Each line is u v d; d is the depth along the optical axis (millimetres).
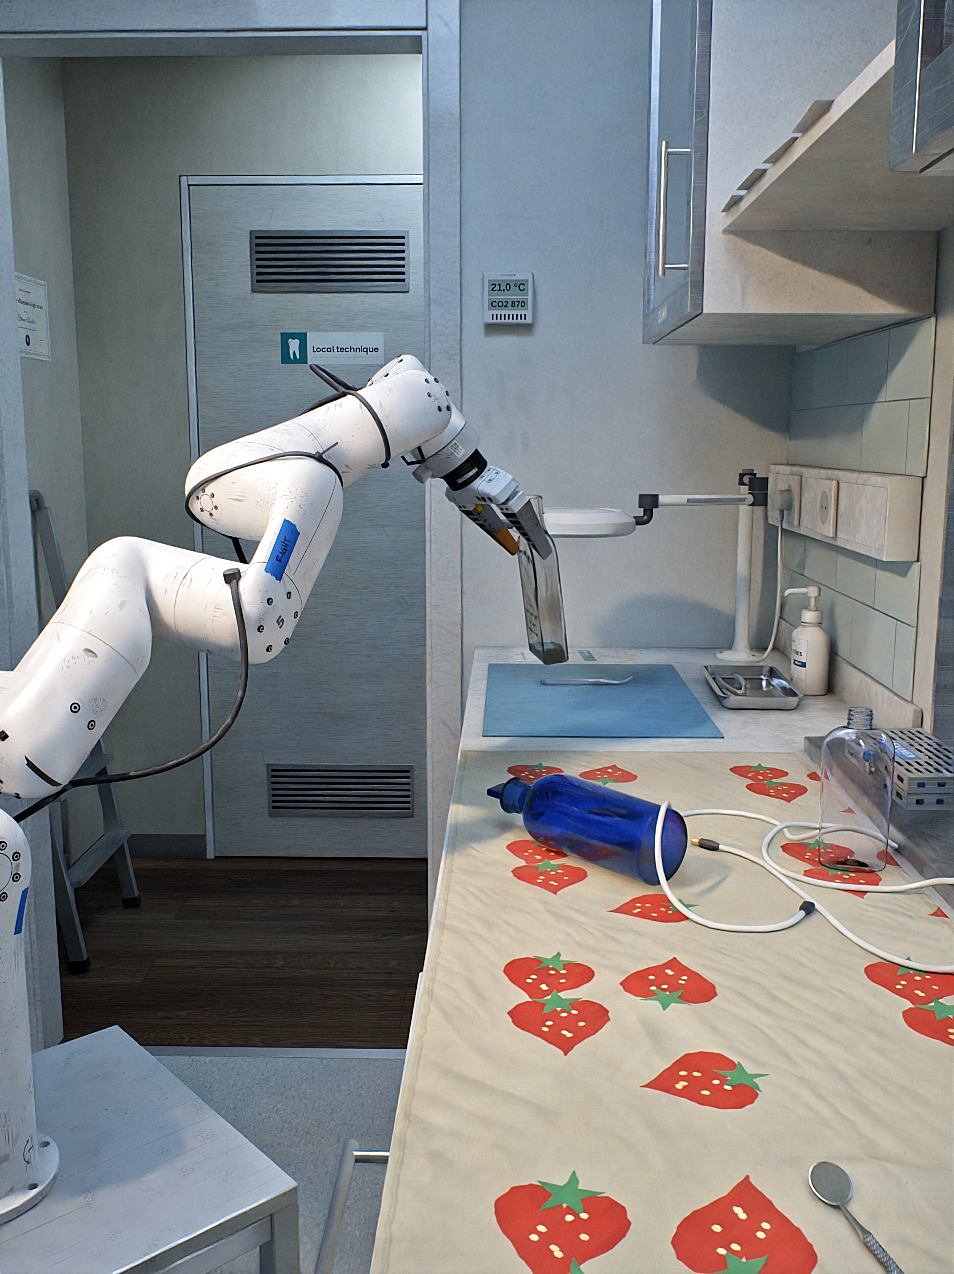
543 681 1904
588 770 1422
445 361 2172
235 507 1026
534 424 2202
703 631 2261
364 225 3304
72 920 2826
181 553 1022
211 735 3565
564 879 1070
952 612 1430
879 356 1656
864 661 1720
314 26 2080
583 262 2151
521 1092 722
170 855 3625
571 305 2164
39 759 873
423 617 3489
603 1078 738
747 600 2135
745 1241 587
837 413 1867
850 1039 786
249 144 3270
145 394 3392
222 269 3333
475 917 985
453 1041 783
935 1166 644
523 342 2177
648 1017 816
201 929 3106
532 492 2223
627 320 2166
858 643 1749
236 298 3346
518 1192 626
